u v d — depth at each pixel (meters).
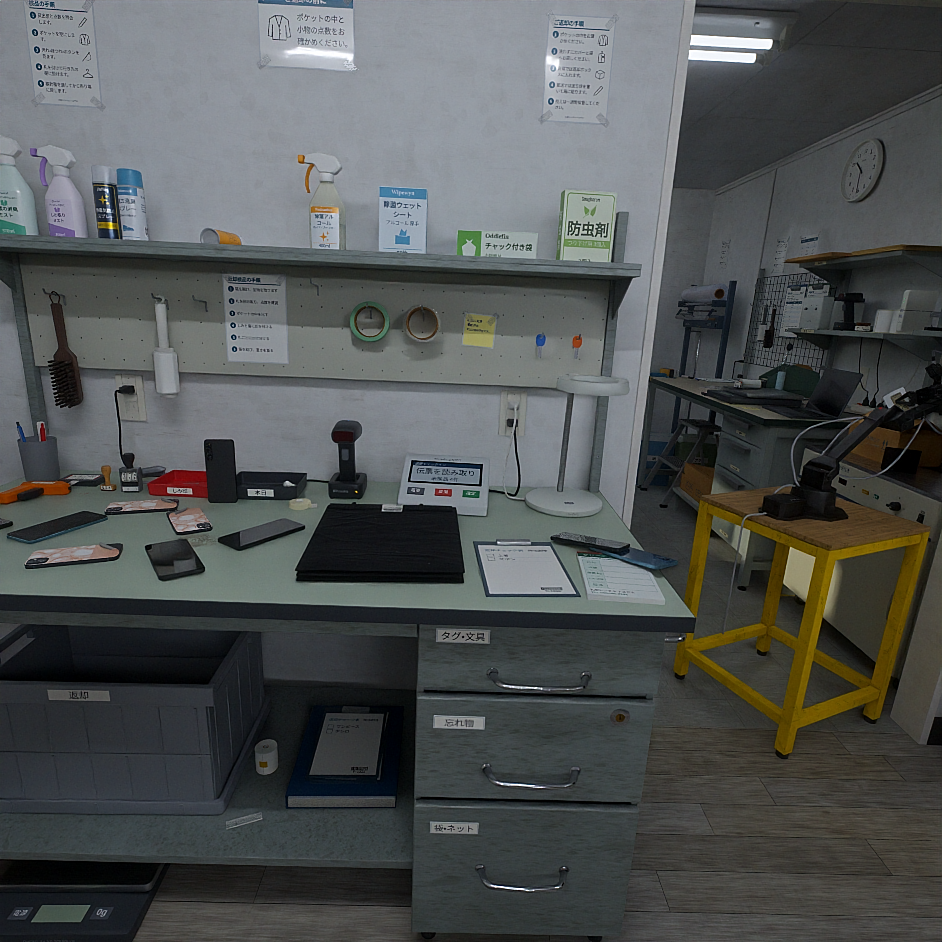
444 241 1.505
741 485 2.975
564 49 1.392
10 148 1.321
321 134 1.436
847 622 2.376
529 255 1.409
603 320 1.530
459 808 1.121
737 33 2.246
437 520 1.298
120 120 1.422
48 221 1.364
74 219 1.360
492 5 1.368
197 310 1.511
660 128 1.441
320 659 1.825
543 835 1.140
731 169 4.468
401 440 1.643
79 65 1.389
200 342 1.533
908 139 2.952
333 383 1.598
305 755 1.457
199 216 1.482
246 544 1.167
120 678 1.631
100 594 0.968
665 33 1.387
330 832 1.290
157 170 1.453
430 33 1.382
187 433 1.630
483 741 1.080
